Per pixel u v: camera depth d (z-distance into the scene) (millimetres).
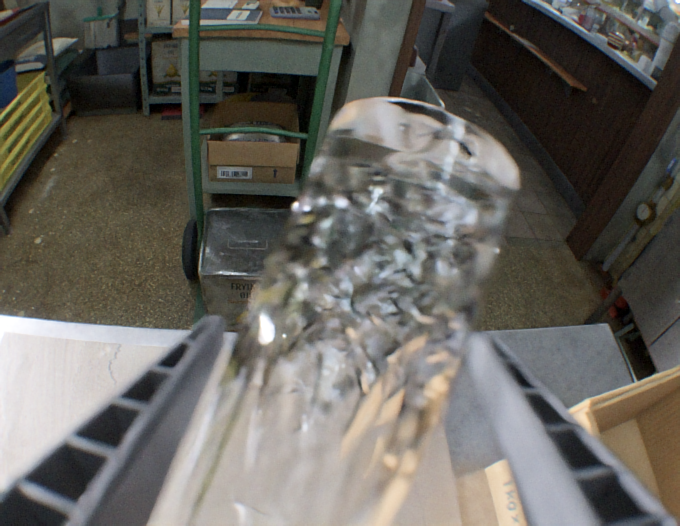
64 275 1272
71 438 57
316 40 983
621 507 50
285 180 1420
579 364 426
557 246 1842
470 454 340
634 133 1356
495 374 93
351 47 1063
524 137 2517
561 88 2072
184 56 977
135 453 58
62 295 1218
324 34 768
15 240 1321
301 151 1581
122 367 339
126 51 2076
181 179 1702
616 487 53
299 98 1946
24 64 1544
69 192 1547
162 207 1572
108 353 345
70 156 1710
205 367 98
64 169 1642
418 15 910
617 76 1588
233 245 1034
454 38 2507
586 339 454
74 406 302
